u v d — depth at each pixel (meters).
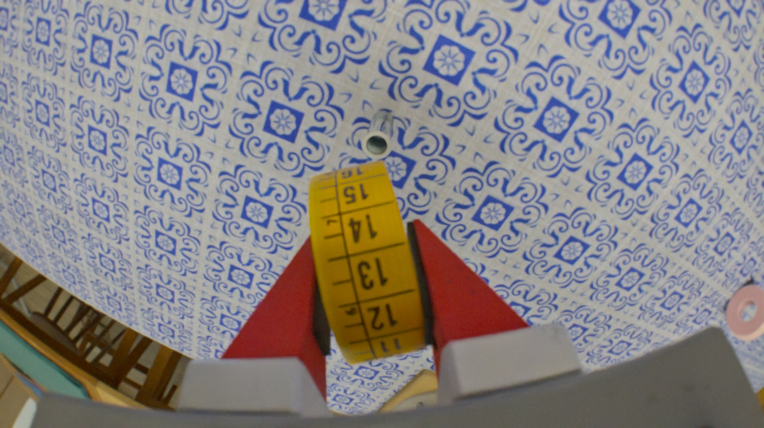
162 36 0.232
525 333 0.056
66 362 0.699
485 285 0.072
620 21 0.192
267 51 0.234
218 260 0.350
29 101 0.270
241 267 0.351
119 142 0.287
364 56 0.231
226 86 0.251
